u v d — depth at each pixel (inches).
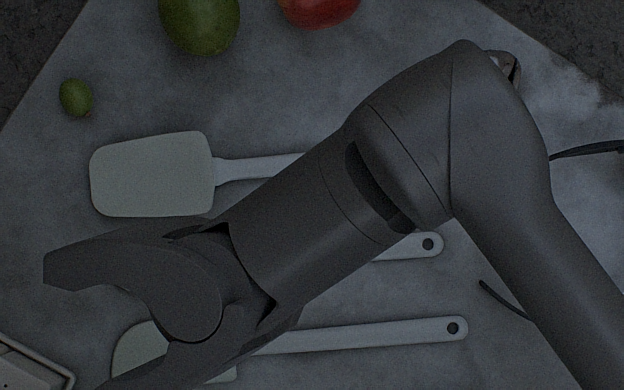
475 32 49.31
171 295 35.56
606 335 29.43
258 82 49.24
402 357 48.99
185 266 35.30
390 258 48.80
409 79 30.99
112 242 36.05
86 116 48.71
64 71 49.23
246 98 49.22
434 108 30.30
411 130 30.26
